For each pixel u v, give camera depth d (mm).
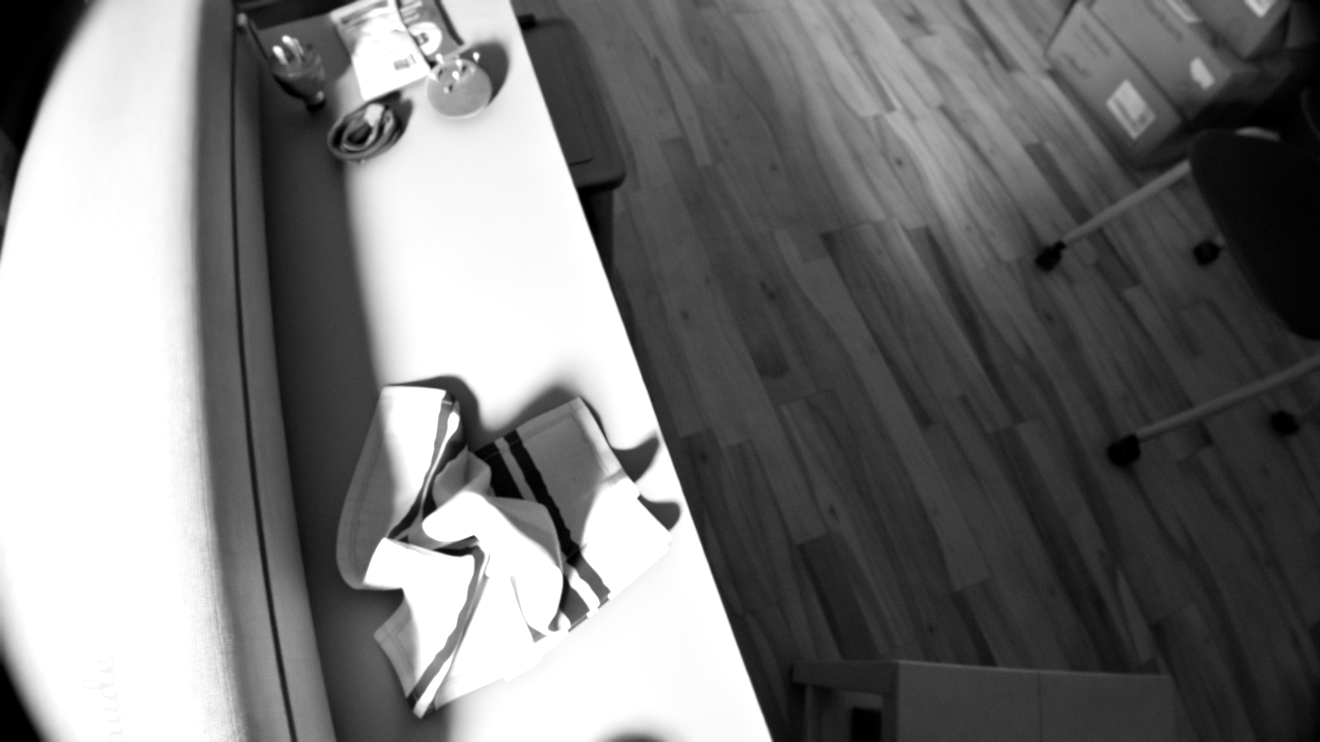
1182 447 1259
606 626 361
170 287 317
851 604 1089
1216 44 1286
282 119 498
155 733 231
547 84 940
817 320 1316
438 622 321
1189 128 1456
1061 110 1651
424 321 431
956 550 1140
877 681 658
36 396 284
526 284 449
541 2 1666
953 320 1341
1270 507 1217
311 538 367
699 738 341
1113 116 1593
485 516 316
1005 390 1282
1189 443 1264
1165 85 1426
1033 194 1510
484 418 406
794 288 1344
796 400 1239
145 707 234
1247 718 1036
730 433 1201
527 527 326
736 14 1698
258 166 451
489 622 343
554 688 346
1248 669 1075
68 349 296
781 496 1158
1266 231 940
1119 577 1138
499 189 481
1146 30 1420
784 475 1175
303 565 361
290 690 283
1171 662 1077
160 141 355
